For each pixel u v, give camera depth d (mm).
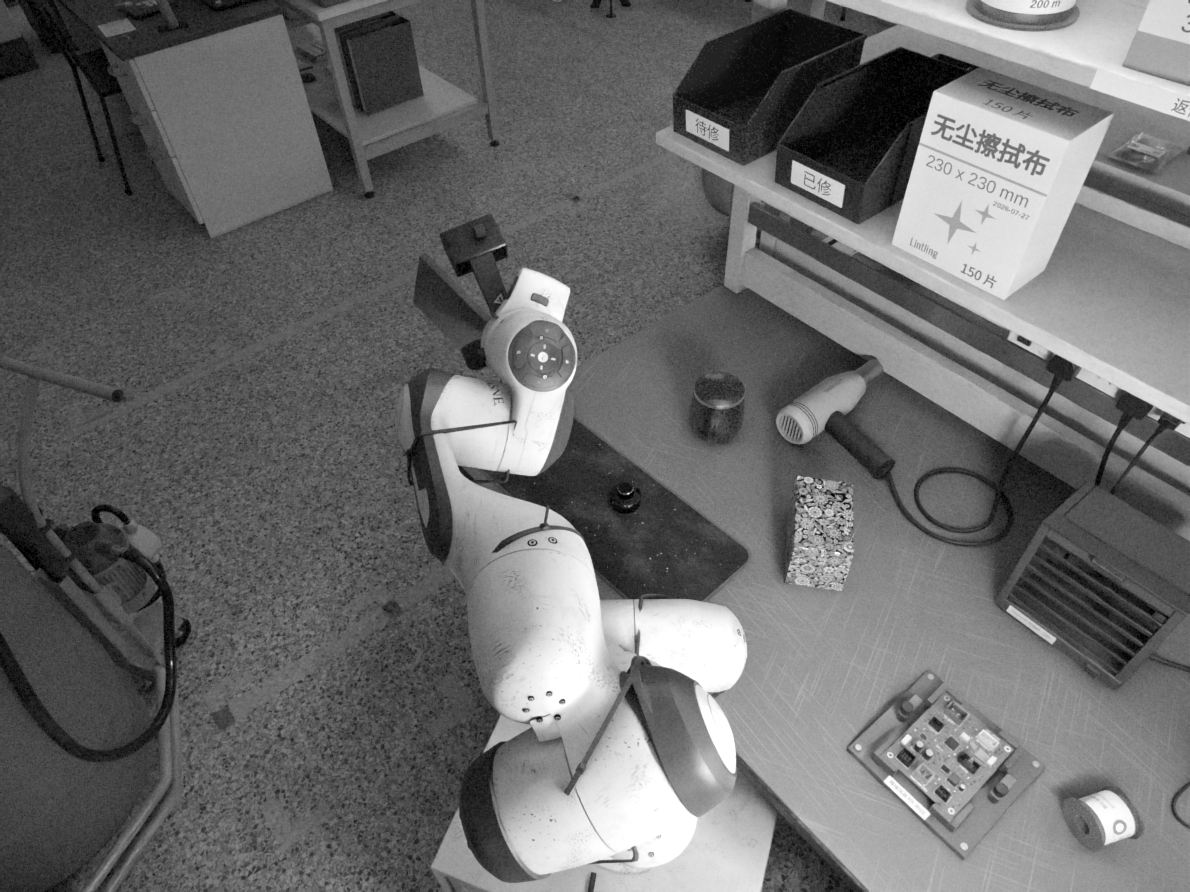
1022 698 1102
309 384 2745
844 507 1214
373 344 2872
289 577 2224
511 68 4368
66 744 1462
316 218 3443
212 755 1898
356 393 2706
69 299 3127
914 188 997
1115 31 815
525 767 608
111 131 3451
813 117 1147
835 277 1617
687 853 1115
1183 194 1072
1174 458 1150
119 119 3973
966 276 1001
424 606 2144
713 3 4867
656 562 1270
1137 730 1066
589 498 1361
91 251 3345
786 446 1425
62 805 1517
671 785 576
